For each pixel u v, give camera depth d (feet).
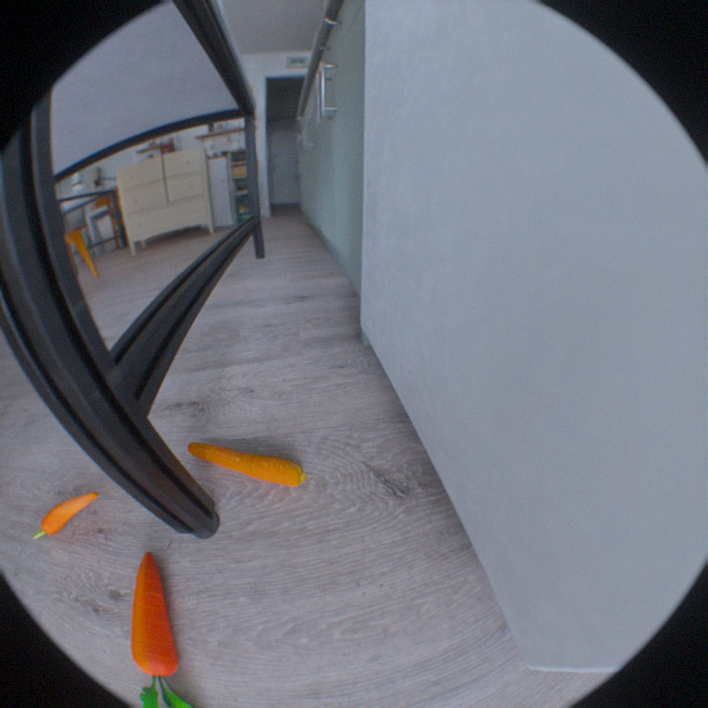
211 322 2.211
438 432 0.791
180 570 0.676
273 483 1.041
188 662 0.390
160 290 3.068
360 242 1.568
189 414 1.331
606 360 0.252
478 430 0.582
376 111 0.773
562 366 0.333
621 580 0.165
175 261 4.468
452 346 0.660
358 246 1.627
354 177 1.448
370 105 0.808
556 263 0.311
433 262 0.680
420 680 0.412
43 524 0.527
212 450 1.057
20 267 0.173
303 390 1.518
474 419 0.596
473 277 0.527
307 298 2.578
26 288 0.194
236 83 1.468
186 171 5.528
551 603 0.288
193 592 0.619
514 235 0.382
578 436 0.305
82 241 3.902
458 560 0.762
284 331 2.057
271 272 3.319
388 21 0.419
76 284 0.321
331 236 2.550
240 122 7.167
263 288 2.841
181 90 1.415
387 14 0.398
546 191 0.284
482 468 0.570
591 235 0.236
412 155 0.637
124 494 0.879
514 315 0.427
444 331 0.689
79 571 0.504
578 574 0.252
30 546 0.447
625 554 0.177
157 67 0.847
